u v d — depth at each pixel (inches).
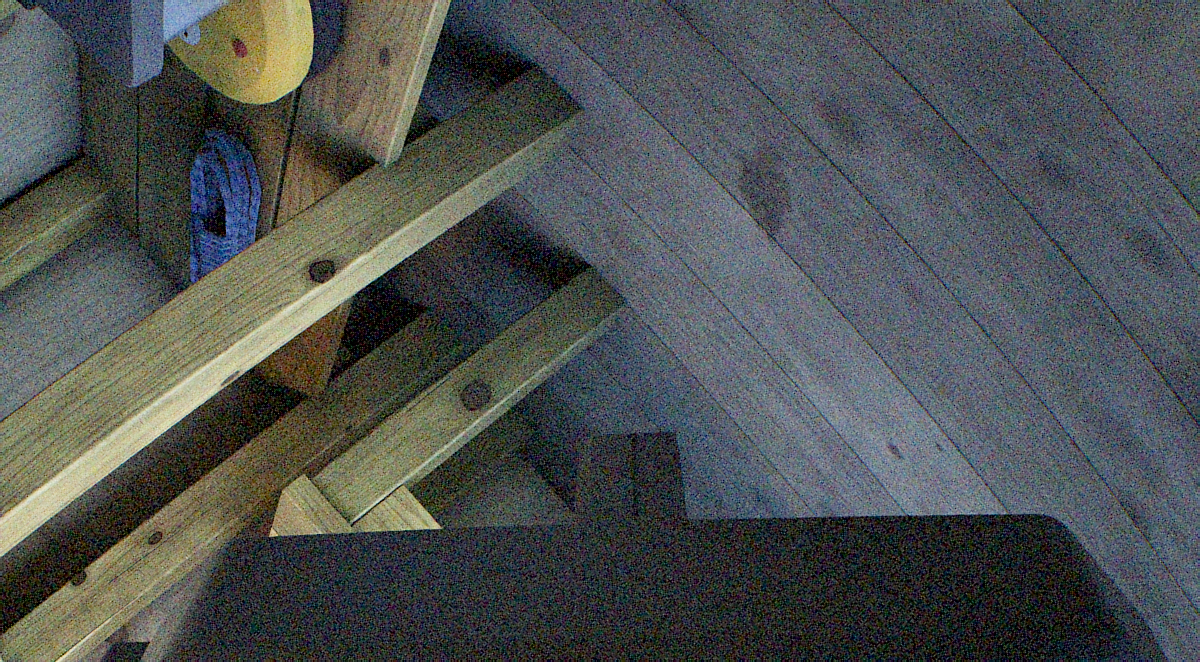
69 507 60.39
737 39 34.35
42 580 59.37
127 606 56.00
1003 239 31.33
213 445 62.16
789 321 41.51
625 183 43.53
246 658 4.53
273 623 4.64
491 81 45.34
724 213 40.44
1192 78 22.81
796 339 41.84
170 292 63.82
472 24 43.69
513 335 47.32
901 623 3.95
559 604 4.42
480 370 46.74
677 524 4.76
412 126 41.57
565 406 57.77
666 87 38.33
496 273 54.70
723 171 39.04
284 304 38.66
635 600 4.36
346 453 45.17
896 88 30.84
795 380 43.36
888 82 30.92
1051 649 3.75
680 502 6.01
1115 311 29.49
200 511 57.38
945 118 30.15
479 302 57.56
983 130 29.34
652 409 52.19
